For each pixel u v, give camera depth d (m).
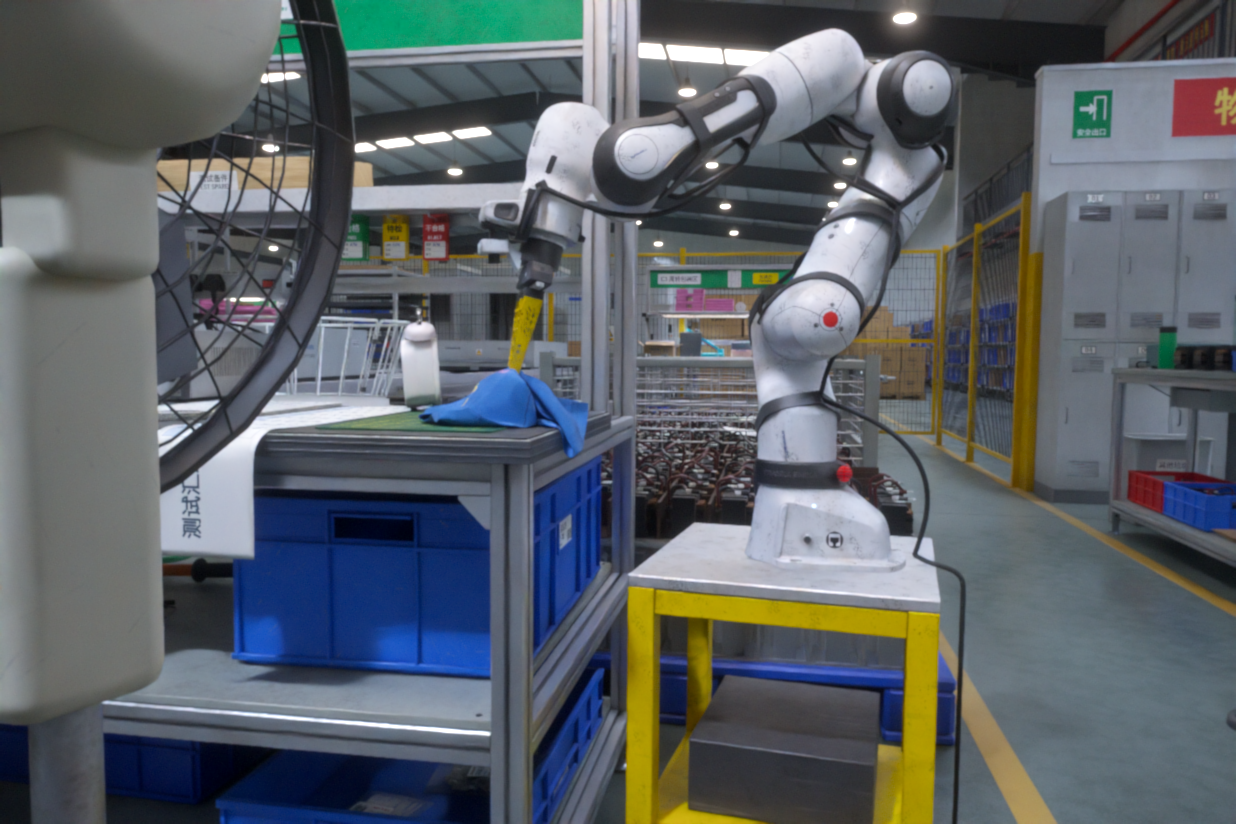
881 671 1.990
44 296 0.330
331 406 1.506
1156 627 2.842
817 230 1.271
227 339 1.712
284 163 0.497
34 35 0.283
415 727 1.049
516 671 1.022
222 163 1.557
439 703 1.089
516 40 1.776
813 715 1.314
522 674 1.021
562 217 1.149
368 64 1.819
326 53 0.539
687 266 8.833
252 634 1.214
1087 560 3.777
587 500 1.628
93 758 0.367
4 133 0.330
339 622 1.194
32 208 0.324
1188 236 5.057
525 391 1.117
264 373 0.552
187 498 1.028
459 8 1.791
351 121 0.576
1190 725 2.082
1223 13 9.606
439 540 1.165
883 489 2.163
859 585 1.129
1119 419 4.344
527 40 1.772
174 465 0.501
